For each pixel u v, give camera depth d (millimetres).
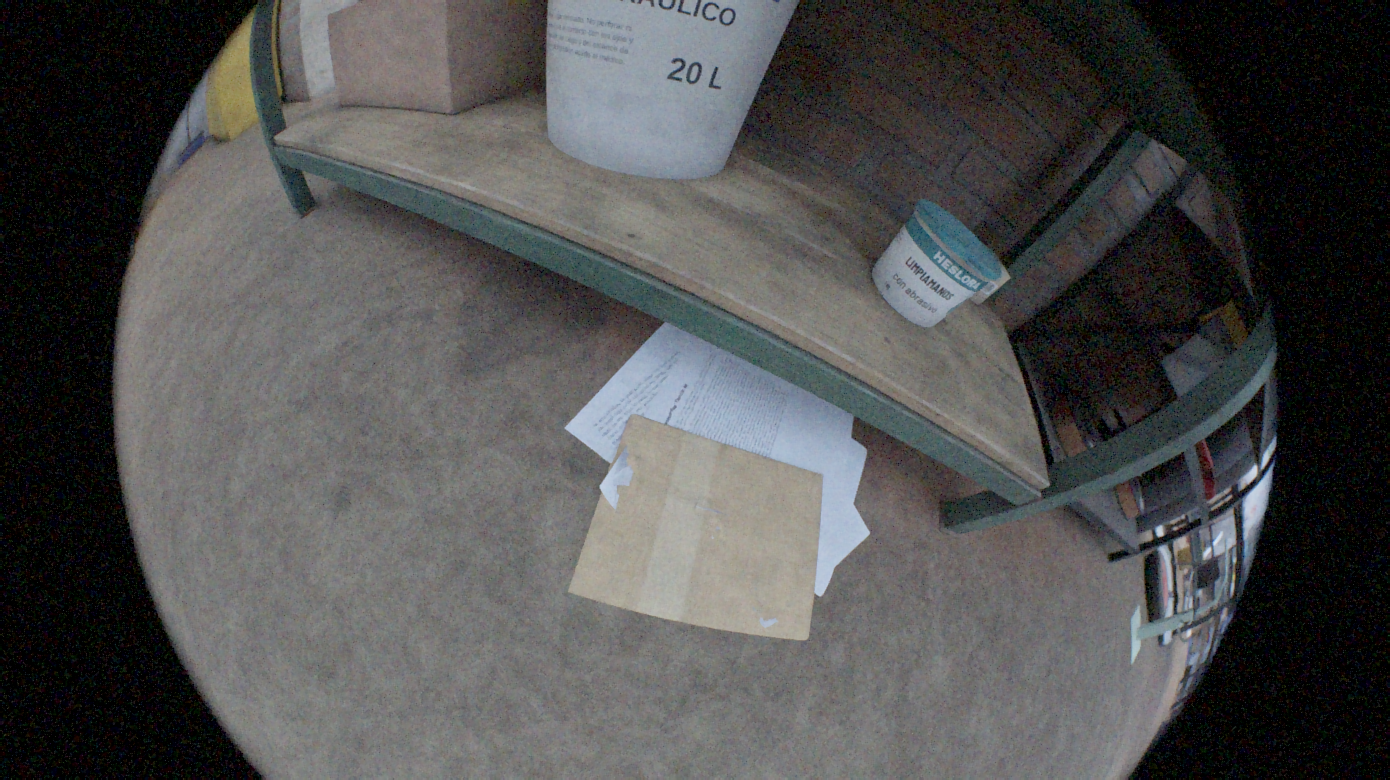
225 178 356
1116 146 232
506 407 367
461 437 333
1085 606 449
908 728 276
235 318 267
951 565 420
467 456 326
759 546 363
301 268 354
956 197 533
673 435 405
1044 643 377
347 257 394
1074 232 440
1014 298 624
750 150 490
